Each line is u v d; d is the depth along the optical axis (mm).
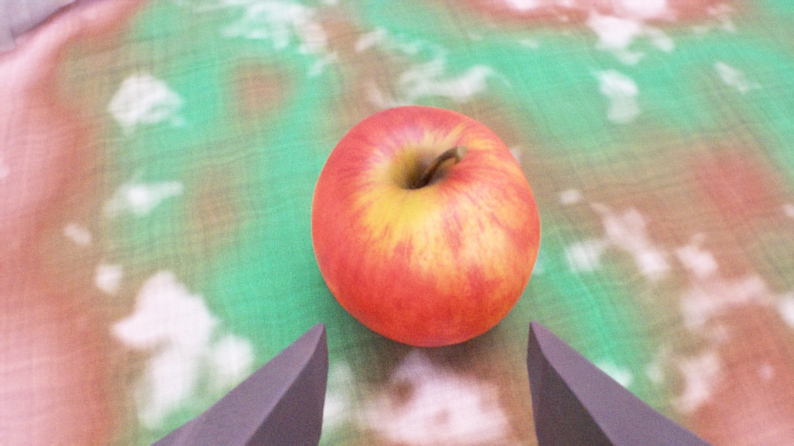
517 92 257
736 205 226
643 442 79
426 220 149
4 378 186
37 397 183
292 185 230
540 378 110
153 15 287
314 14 285
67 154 239
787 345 194
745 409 182
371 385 188
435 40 275
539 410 112
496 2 290
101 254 213
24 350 192
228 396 94
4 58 272
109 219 221
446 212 149
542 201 226
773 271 210
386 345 195
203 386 187
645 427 83
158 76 262
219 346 194
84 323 198
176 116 250
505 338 196
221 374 189
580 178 232
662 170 235
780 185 231
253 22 283
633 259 213
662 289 206
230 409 90
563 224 221
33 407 181
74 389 185
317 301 203
